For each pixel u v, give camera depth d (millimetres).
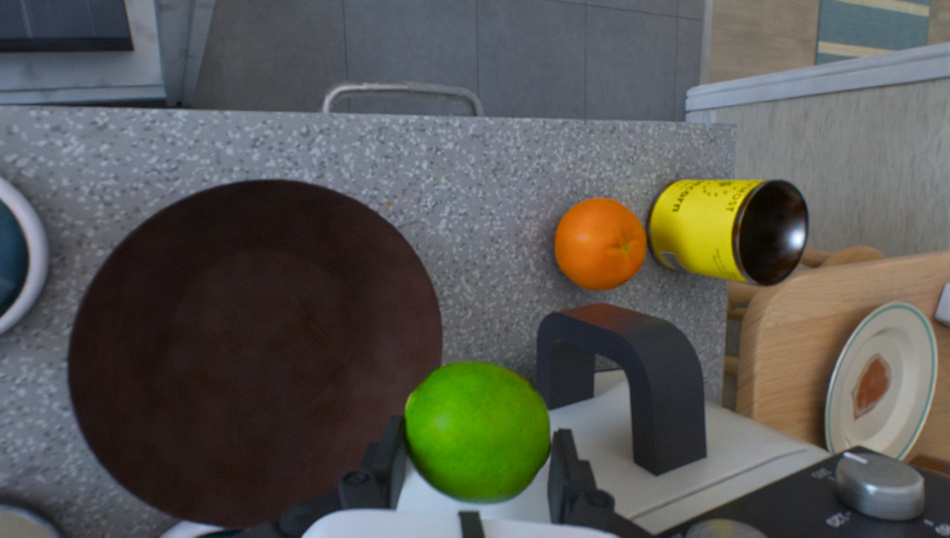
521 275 413
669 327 303
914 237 1182
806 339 588
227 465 321
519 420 220
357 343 361
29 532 275
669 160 458
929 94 1134
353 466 336
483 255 397
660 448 284
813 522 241
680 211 428
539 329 362
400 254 326
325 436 347
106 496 316
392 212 364
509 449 217
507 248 404
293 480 329
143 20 926
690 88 1647
